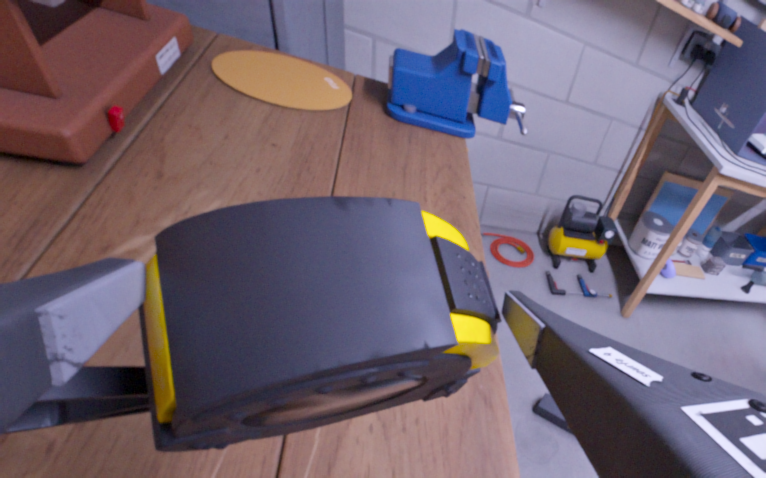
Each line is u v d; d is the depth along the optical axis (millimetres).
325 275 75
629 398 65
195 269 71
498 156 1692
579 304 1850
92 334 61
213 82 483
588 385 74
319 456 278
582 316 1805
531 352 95
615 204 2026
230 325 69
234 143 433
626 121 1749
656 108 1746
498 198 1849
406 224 87
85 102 341
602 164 1878
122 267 70
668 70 1633
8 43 300
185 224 73
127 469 233
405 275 83
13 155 325
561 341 85
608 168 1908
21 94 320
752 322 2406
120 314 68
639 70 1598
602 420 69
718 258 2166
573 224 1819
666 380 74
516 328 105
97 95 351
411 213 89
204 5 552
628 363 77
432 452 310
